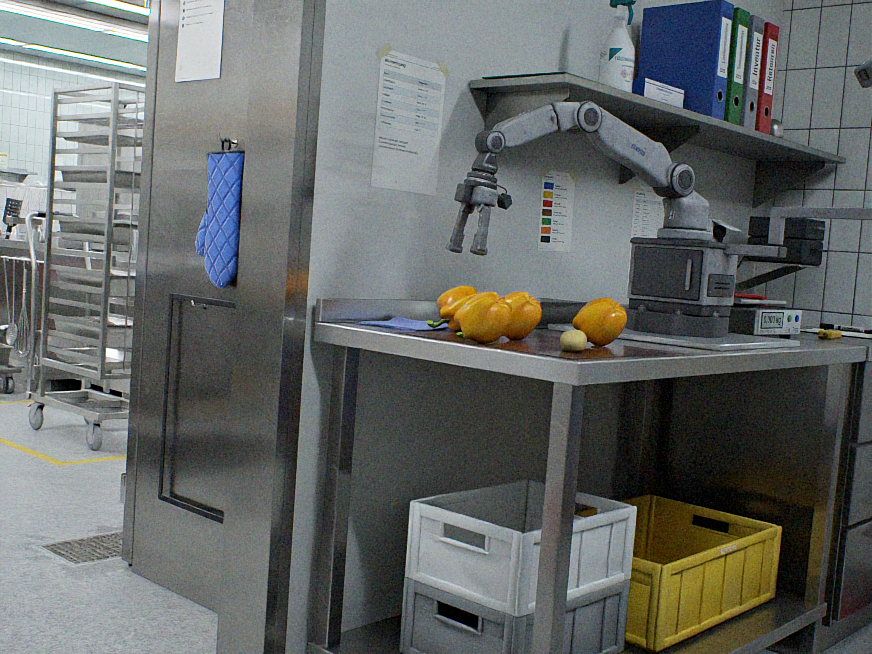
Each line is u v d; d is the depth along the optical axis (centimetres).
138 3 920.0
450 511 206.7
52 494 399.9
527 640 198.7
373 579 238.6
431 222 240.3
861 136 343.3
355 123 219.8
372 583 238.5
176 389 299.2
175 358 299.4
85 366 526.6
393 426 238.1
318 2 208.2
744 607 256.2
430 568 210.3
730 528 277.0
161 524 305.0
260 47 214.6
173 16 298.9
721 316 242.5
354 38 217.1
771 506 287.0
